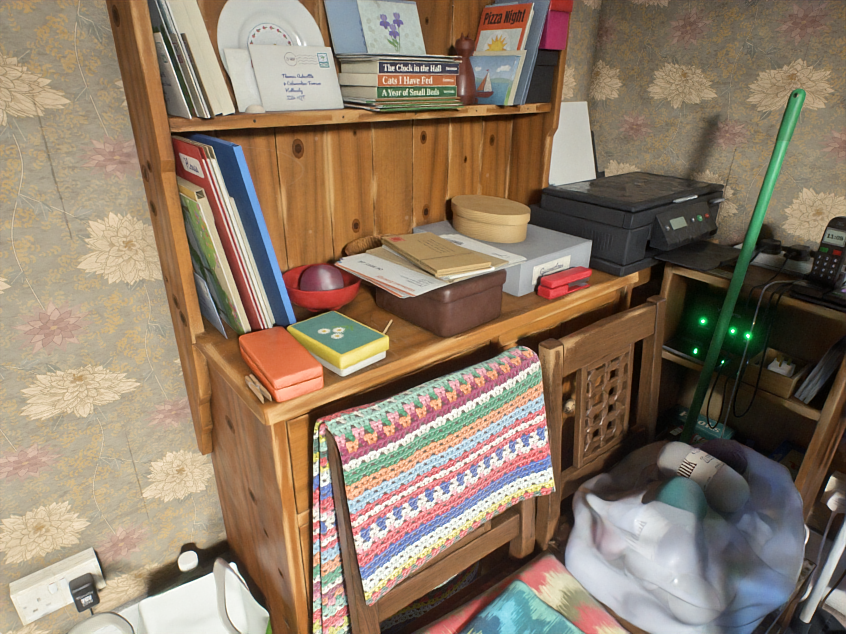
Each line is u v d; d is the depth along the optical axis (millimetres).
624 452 1228
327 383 803
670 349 1390
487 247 1094
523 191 1464
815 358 1325
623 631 876
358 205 1215
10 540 1025
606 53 1574
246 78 929
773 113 1287
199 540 1299
